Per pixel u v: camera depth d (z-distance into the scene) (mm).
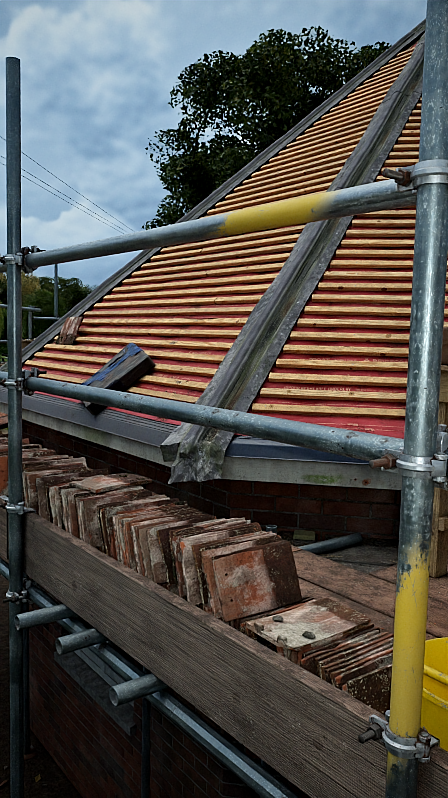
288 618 1614
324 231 3987
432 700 1138
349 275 3686
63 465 2702
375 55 37995
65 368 4757
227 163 35390
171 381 3646
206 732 1581
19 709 2454
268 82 35653
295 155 5527
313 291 3663
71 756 4940
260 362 3277
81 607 2054
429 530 1013
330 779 1235
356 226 4022
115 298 5348
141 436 3424
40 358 5345
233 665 1455
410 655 1027
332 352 3316
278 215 1296
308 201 1231
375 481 2890
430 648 1344
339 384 3192
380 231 3927
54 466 2663
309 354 3354
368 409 3037
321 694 1244
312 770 1272
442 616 2051
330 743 1231
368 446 1141
